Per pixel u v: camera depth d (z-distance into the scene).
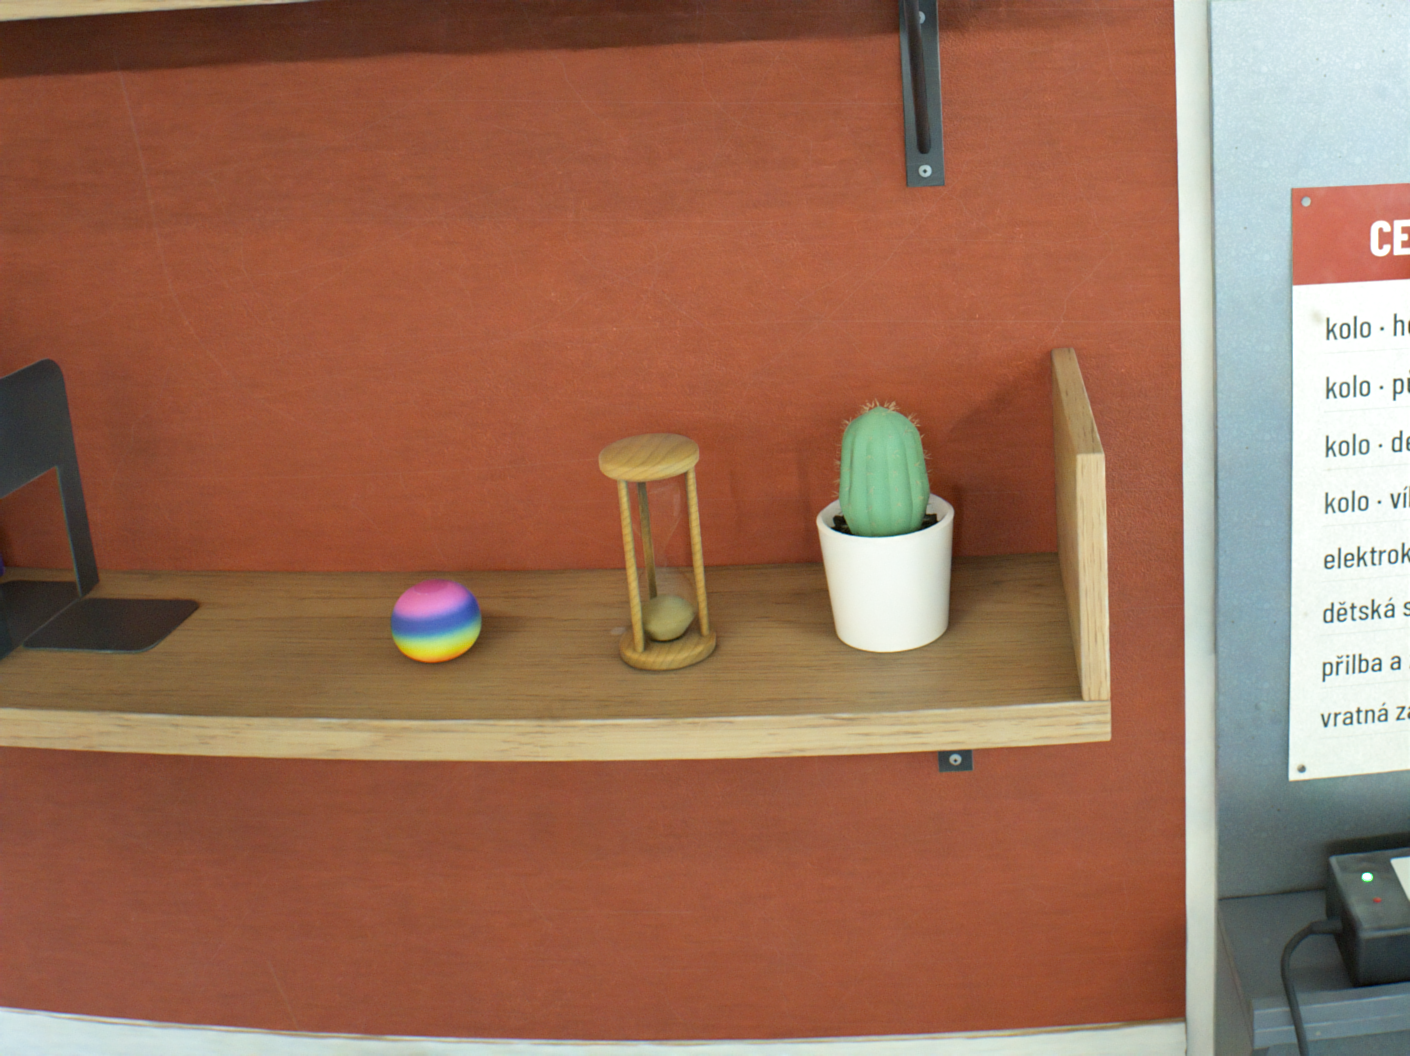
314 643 0.794
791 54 0.874
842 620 0.796
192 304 0.872
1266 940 0.905
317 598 0.856
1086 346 0.908
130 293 0.869
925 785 0.943
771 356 0.898
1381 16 0.879
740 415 0.901
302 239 0.871
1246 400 0.906
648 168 0.878
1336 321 0.900
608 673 0.766
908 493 0.790
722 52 0.871
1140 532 0.927
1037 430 0.913
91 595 0.847
